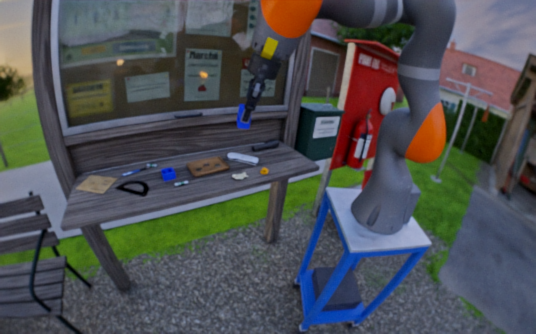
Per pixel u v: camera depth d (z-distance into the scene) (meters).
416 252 0.673
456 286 1.216
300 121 1.271
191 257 1.456
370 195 0.711
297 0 0.324
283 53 0.411
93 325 0.786
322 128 1.257
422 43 0.397
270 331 1.023
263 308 1.163
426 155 0.534
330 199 0.869
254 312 1.132
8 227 0.521
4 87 3.481
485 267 1.329
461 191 2.793
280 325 1.064
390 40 10.266
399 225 0.682
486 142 4.650
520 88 2.509
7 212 0.516
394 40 9.803
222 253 1.537
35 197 0.618
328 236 1.810
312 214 2.077
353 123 1.663
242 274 1.385
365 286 1.332
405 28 8.613
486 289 1.098
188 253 1.484
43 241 0.661
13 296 0.403
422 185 2.856
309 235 1.808
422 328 0.955
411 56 0.445
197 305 1.119
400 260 1.549
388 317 1.081
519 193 2.953
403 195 0.639
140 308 1.002
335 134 1.356
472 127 4.979
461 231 1.869
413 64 0.452
